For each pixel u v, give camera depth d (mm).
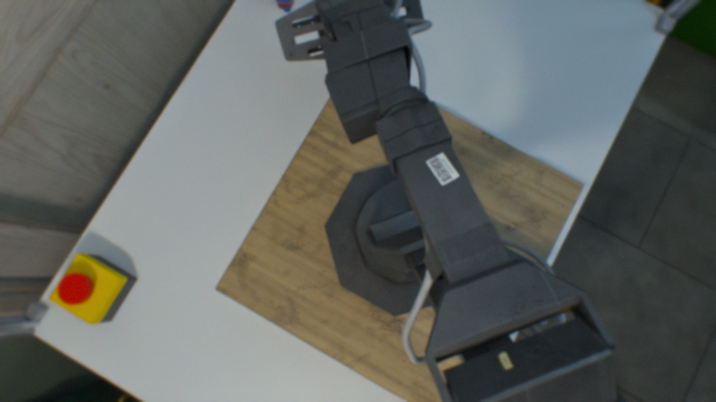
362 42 394
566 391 286
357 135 395
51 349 1071
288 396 694
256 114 758
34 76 741
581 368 281
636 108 1646
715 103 1650
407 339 377
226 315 711
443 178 349
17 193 849
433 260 333
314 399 694
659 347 1525
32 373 1050
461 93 766
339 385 697
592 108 763
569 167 748
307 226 720
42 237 947
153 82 1042
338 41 400
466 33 781
